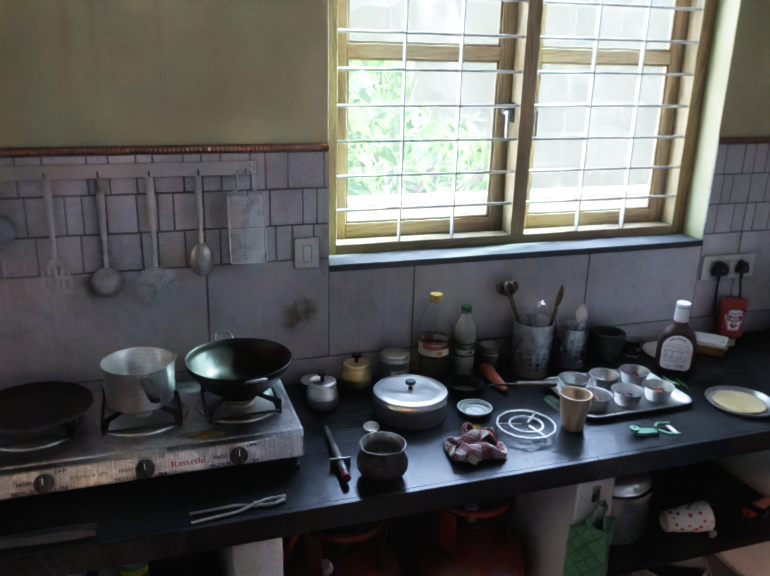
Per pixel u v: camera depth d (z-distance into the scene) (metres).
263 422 1.742
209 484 1.658
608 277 2.400
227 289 2.009
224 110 1.874
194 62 1.818
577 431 1.927
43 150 1.759
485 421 1.973
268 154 1.935
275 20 1.848
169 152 1.852
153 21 1.762
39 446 1.606
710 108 2.402
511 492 1.741
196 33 1.799
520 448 1.842
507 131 2.269
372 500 1.622
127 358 1.792
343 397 2.089
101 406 1.800
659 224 2.550
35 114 1.742
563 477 1.779
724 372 2.320
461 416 1.997
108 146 1.810
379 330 2.193
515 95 2.257
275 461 1.757
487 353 2.250
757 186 2.483
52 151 1.767
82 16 1.712
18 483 1.512
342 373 2.121
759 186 2.486
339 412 2.002
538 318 2.296
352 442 1.850
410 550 2.491
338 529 1.852
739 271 2.529
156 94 1.812
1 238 1.740
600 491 1.872
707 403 2.108
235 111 1.883
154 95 1.811
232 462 1.633
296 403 2.047
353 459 1.774
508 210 2.354
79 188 1.814
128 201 1.860
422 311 2.220
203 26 1.800
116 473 1.570
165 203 1.889
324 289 2.099
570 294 2.373
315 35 1.889
